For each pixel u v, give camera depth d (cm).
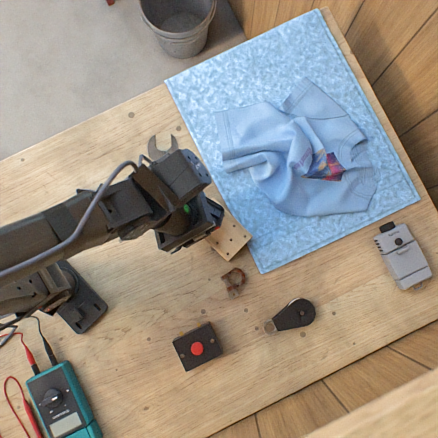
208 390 77.6
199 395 77.5
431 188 95.9
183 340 75.0
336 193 79.2
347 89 82.0
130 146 81.5
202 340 75.0
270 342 78.3
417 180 80.9
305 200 79.3
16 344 78.3
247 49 82.5
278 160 78.5
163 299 79.0
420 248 79.8
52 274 65.9
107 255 79.7
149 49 176.8
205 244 79.9
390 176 80.5
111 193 49.2
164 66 176.1
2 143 173.4
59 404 74.0
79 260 79.6
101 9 178.3
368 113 81.6
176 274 79.4
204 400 77.4
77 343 78.3
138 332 78.5
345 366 78.7
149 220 51.5
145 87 175.4
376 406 25.1
